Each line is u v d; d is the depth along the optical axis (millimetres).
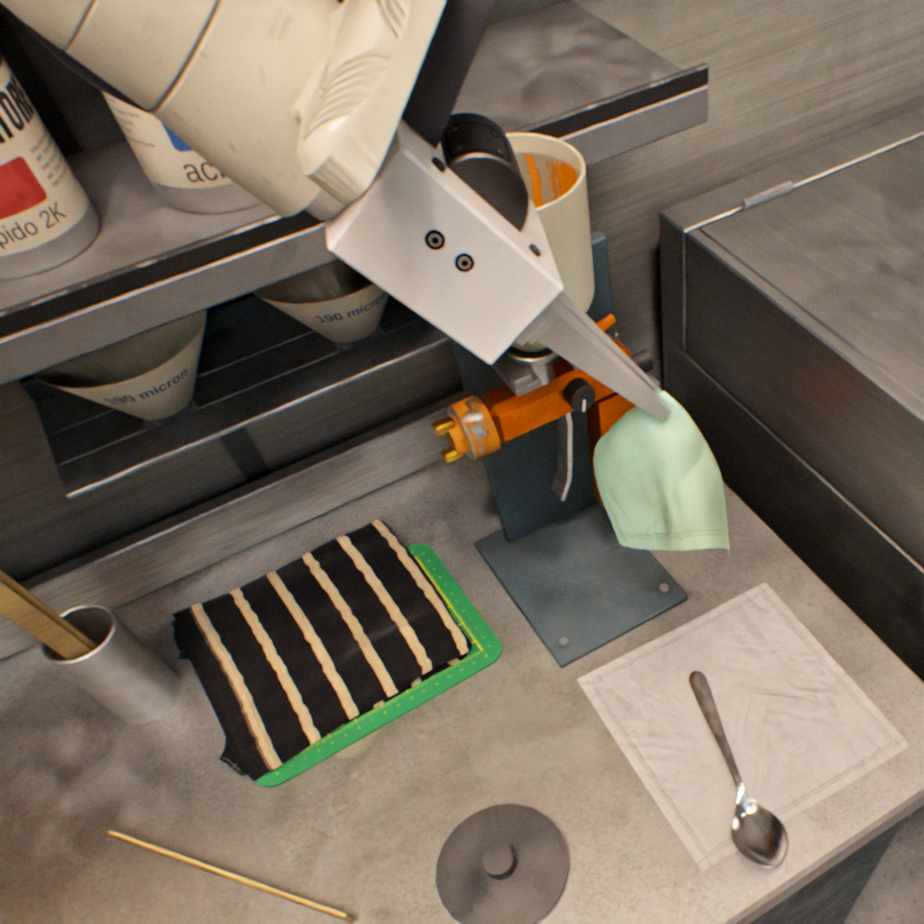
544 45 625
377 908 628
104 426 636
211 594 805
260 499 802
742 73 800
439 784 681
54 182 472
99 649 650
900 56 886
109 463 613
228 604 786
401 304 702
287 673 736
